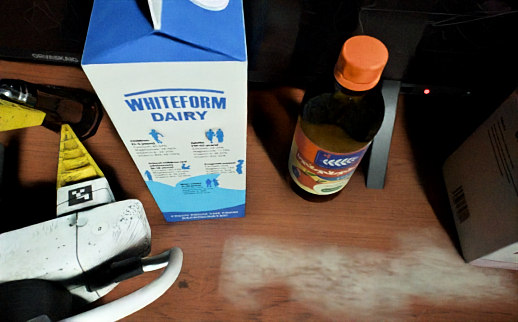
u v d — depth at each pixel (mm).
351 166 315
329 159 298
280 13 317
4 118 265
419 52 341
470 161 357
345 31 327
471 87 374
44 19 350
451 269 357
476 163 347
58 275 181
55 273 179
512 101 307
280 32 334
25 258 180
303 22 323
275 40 343
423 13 305
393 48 339
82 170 236
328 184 338
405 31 322
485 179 332
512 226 298
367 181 397
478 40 324
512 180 299
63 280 185
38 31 364
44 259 180
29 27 360
